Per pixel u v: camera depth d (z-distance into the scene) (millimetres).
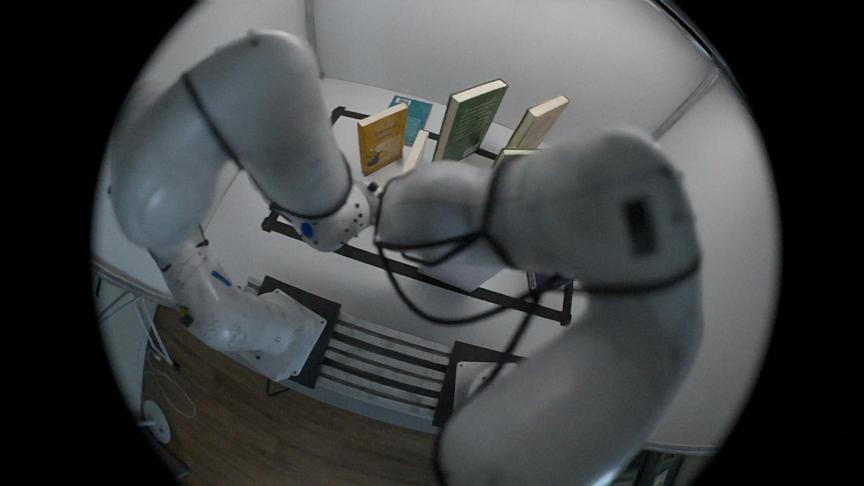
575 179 99
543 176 119
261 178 172
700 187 429
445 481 109
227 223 552
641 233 85
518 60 592
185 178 93
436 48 621
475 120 581
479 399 107
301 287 542
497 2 452
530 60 580
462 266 483
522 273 646
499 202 152
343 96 754
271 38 99
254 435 1043
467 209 184
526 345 586
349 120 720
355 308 550
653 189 81
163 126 72
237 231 551
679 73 395
